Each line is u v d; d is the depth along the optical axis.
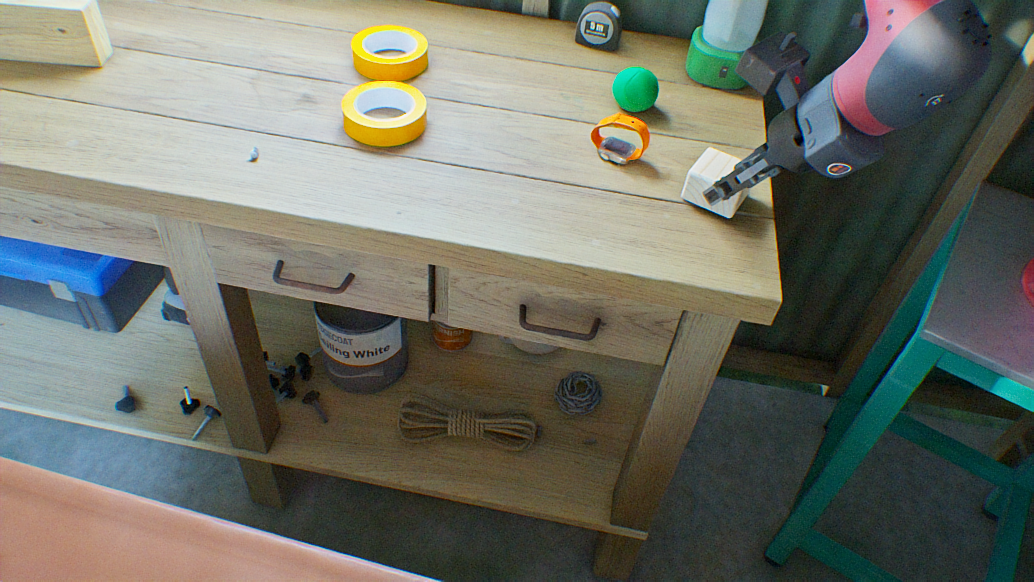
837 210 1.554
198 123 1.042
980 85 1.329
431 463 1.441
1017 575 1.592
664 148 1.072
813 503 1.389
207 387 1.529
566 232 0.934
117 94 1.078
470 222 0.936
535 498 1.405
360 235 0.929
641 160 1.048
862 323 1.725
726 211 0.961
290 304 1.697
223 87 1.107
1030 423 1.673
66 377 1.524
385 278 1.019
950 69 0.675
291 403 1.515
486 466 1.445
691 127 1.113
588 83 1.180
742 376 1.926
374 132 1.017
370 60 1.128
